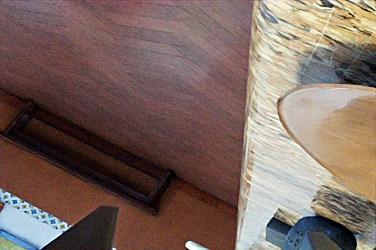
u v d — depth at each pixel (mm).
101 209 84
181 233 8536
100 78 5796
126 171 8712
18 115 8523
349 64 400
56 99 7717
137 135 7350
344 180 524
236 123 5041
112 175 8707
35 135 8841
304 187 734
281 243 1069
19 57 6602
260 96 533
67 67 6013
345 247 814
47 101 8128
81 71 5896
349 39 372
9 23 5574
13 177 8740
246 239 1383
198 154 6720
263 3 389
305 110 430
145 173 8472
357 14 343
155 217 8585
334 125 443
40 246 8556
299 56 425
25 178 8733
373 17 338
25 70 7047
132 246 8522
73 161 8399
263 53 451
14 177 8740
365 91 353
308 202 792
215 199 8595
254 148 688
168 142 6891
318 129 458
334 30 370
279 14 385
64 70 6178
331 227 816
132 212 8606
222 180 7363
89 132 8741
